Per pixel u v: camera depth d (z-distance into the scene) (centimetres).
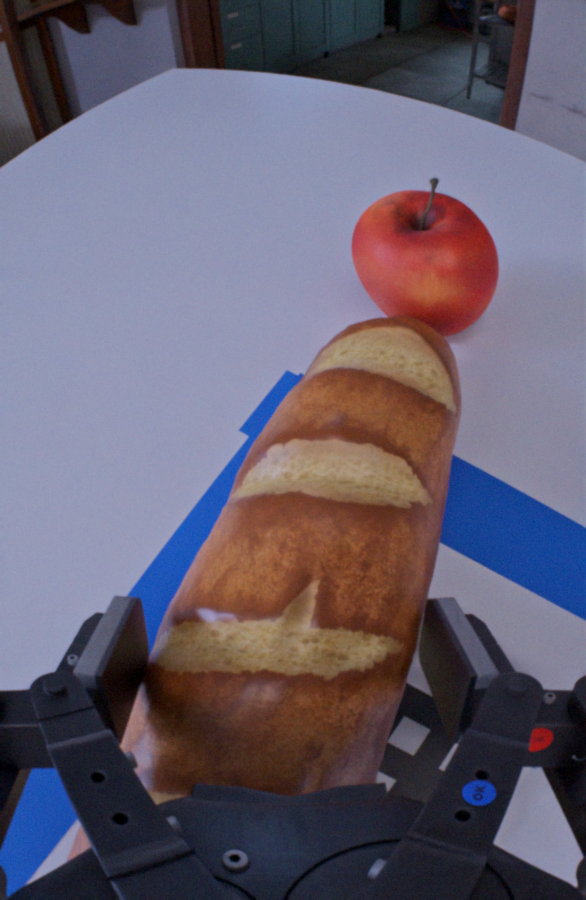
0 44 104.7
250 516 13.3
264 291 23.7
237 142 32.5
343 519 12.6
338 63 266.6
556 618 15.6
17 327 23.8
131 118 37.6
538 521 17.5
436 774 13.3
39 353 22.7
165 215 27.7
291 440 14.2
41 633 16.0
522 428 19.5
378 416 14.5
